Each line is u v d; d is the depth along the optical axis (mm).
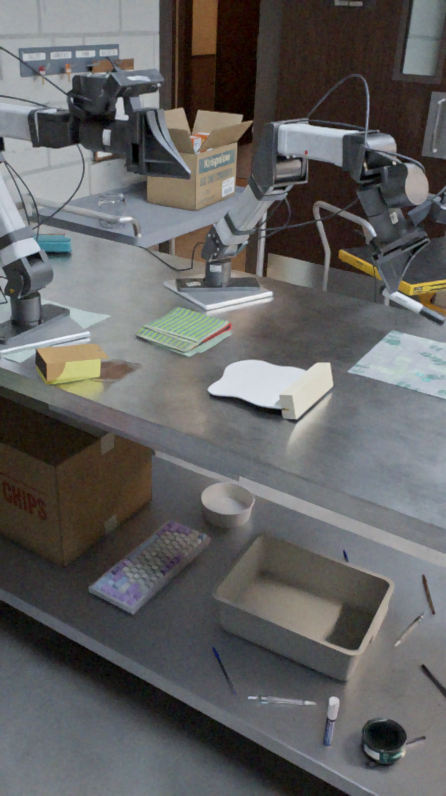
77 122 1255
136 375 1378
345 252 2991
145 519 2037
